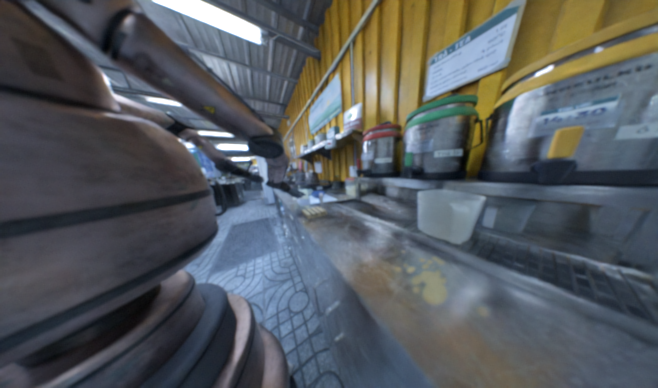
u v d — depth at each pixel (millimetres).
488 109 428
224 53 1354
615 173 192
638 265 187
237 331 352
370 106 853
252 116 263
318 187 1159
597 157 198
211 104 210
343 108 1079
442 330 139
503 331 136
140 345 204
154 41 144
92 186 134
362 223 423
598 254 236
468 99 331
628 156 185
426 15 518
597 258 227
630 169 188
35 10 131
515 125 257
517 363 114
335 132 955
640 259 185
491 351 122
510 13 358
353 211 507
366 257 260
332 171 1443
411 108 626
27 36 103
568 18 302
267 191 3032
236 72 1634
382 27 685
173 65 162
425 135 383
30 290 111
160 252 182
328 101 1221
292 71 1645
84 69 131
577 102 199
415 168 395
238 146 4653
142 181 167
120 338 192
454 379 107
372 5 667
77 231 127
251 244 1417
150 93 1632
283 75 1723
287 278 943
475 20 426
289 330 632
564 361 114
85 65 131
